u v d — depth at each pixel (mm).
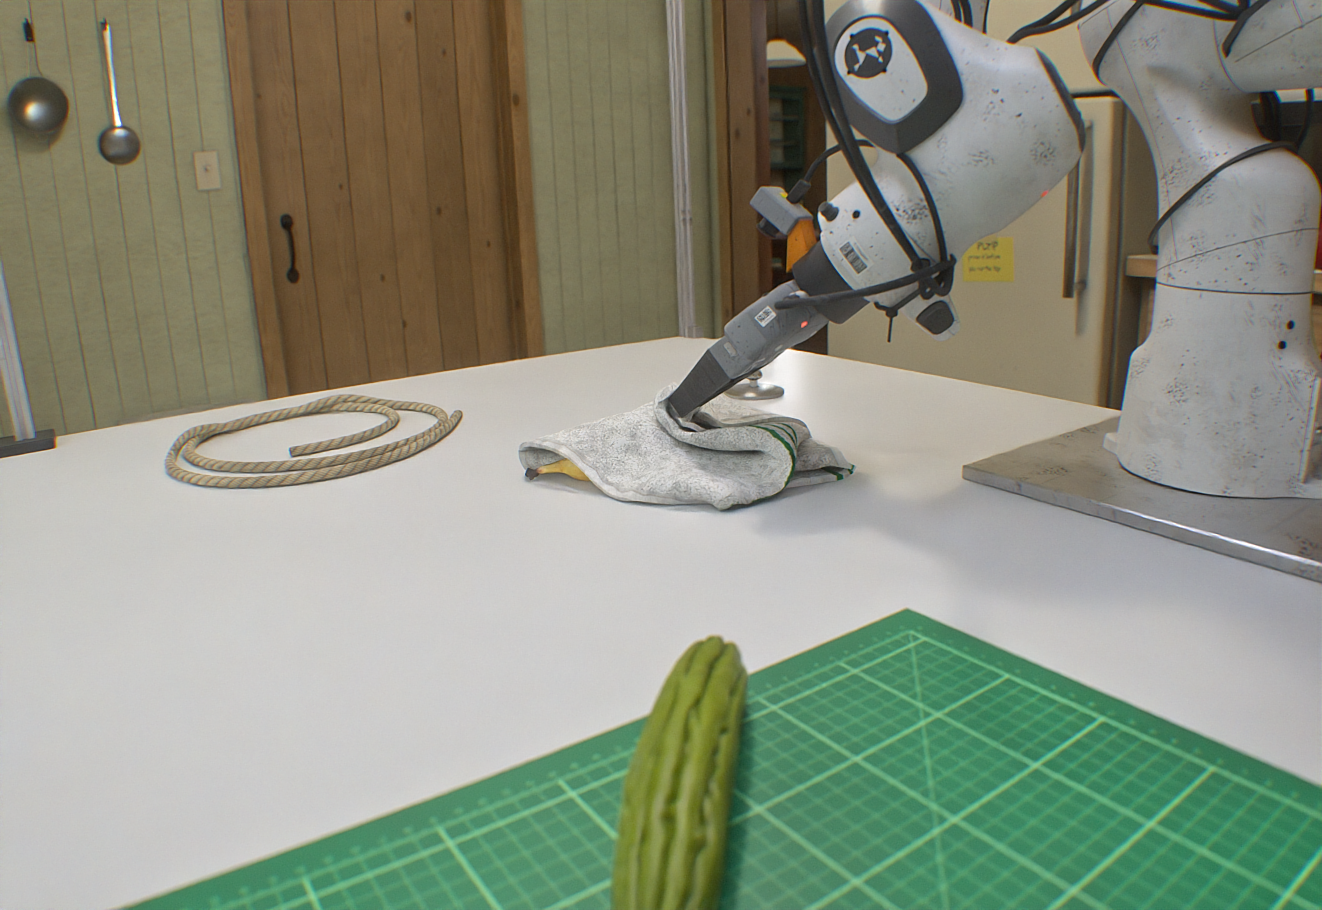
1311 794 304
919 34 529
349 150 2881
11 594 542
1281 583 484
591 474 695
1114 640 436
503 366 1248
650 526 624
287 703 413
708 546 585
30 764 362
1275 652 411
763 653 446
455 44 2995
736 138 3466
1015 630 454
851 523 613
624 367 1201
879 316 2105
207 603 524
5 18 2186
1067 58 1571
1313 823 290
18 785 347
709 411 748
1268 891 262
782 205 625
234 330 2730
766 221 645
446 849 310
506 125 3103
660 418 715
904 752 355
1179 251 595
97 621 501
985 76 526
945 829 308
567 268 3342
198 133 2540
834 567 544
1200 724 360
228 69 2543
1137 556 534
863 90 549
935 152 546
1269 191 544
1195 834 292
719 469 698
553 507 670
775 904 279
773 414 768
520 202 3164
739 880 290
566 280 3351
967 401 945
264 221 2695
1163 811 305
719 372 658
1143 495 605
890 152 561
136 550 613
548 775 351
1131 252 1655
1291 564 492
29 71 2206
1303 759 329
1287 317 567
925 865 291
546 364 1248
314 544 614
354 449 855
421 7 2899
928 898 276
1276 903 257
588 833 317
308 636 480
